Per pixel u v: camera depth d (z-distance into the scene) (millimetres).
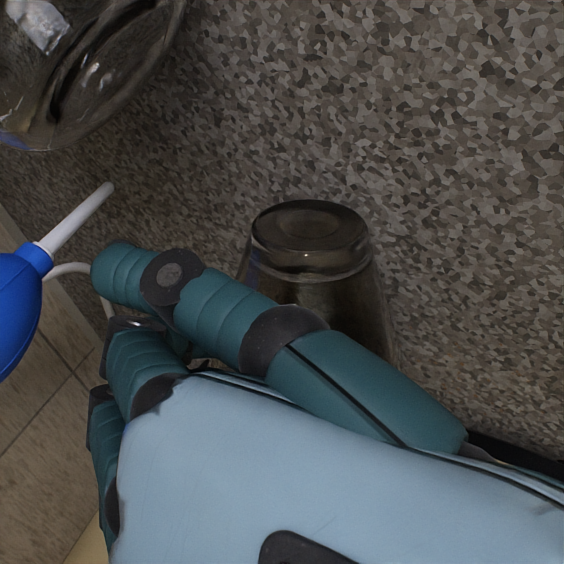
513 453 293
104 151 314
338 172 238
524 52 169
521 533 75
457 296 253
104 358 146
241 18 211
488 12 167
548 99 175
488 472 86
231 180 277
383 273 267
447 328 271
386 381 101
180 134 272
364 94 207
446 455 90
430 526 79
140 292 133
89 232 389
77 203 369
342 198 248
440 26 177
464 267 239
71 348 506
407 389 100
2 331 266
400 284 267
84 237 398
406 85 196
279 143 244
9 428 473
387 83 199
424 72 189
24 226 436
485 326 257
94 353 526
